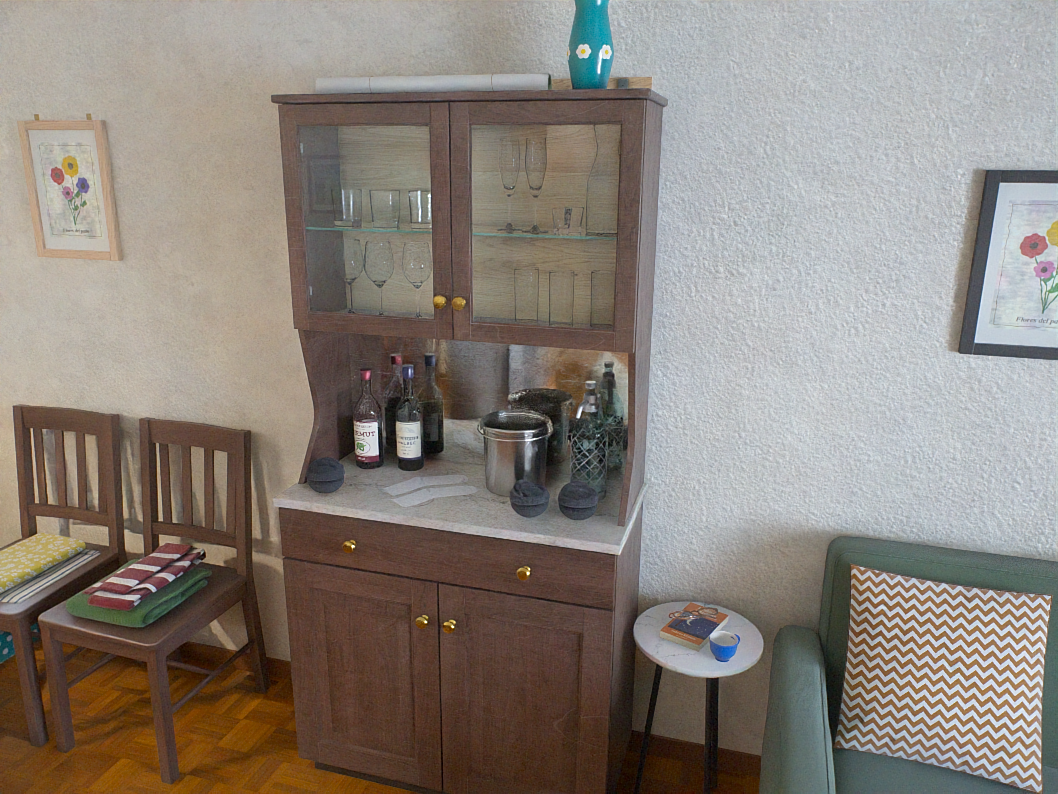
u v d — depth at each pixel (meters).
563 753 2.083
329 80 2.040
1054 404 1.920
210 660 2.905
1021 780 1.743
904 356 1.988
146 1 2.327
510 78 1.925
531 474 2.136
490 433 2.116
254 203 2.394
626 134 1.769
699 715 2.407
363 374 2.277
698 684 2.381
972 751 1.754
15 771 2.390
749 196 1.995
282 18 2.223
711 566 2.274
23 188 2.621
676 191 2.042
